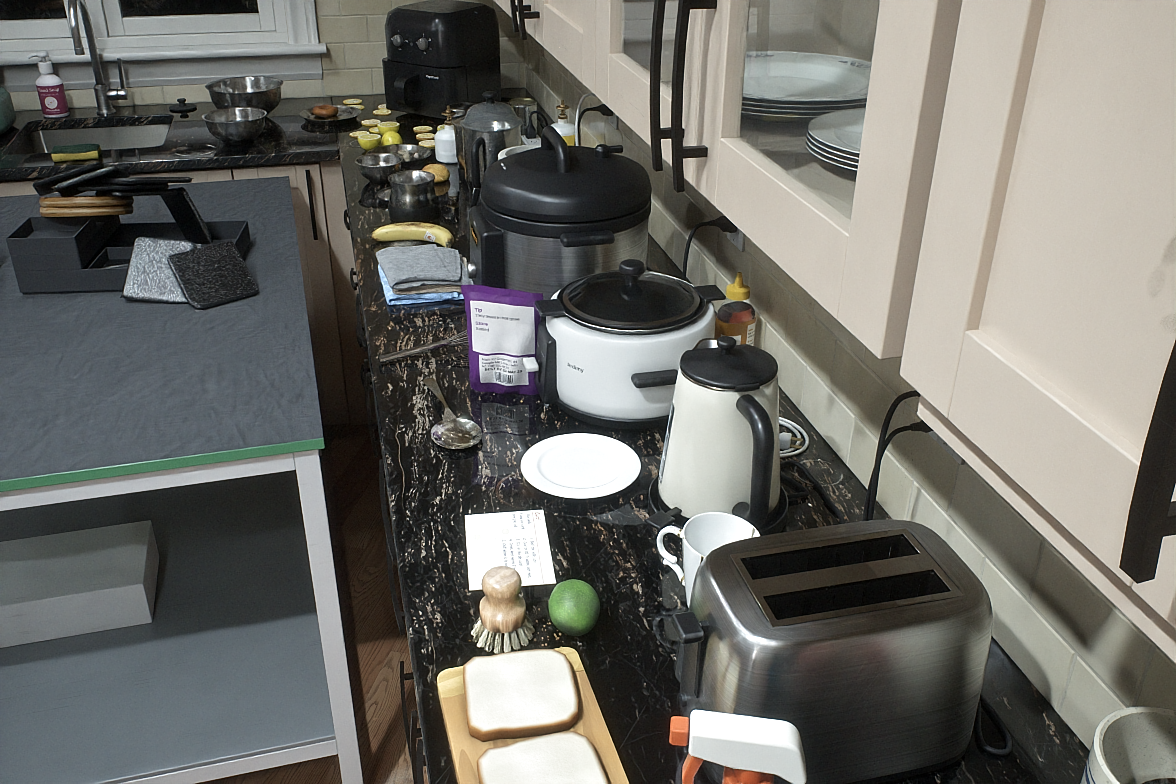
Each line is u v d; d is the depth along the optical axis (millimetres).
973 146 562
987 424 577
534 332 1601
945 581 957
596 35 1291
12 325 1975
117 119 3136
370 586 2665
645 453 1505
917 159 625
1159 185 450
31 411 1693
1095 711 1016
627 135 2379
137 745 1907
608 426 1541
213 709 1985
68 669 2073
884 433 1179
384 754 2189
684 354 1294
